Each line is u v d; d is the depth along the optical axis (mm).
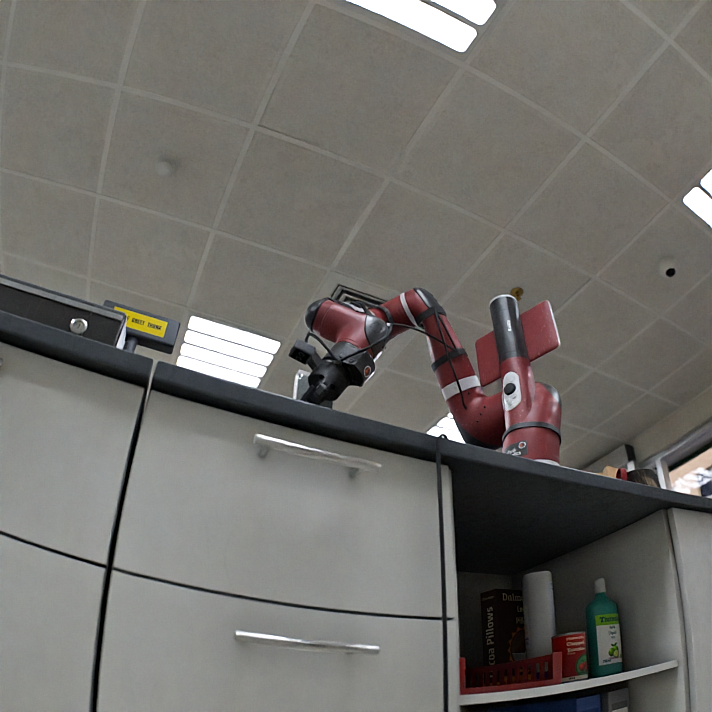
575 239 2367
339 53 1680
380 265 2548
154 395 643
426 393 3432
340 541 654
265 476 657
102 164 2012
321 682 535
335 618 591
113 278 2593
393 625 617
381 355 3114
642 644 931
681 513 1028
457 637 665
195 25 1546
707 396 3383
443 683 567
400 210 2278
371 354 1134
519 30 1565
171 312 2826
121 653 453
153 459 598
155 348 1286
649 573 997
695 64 1541
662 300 2669
